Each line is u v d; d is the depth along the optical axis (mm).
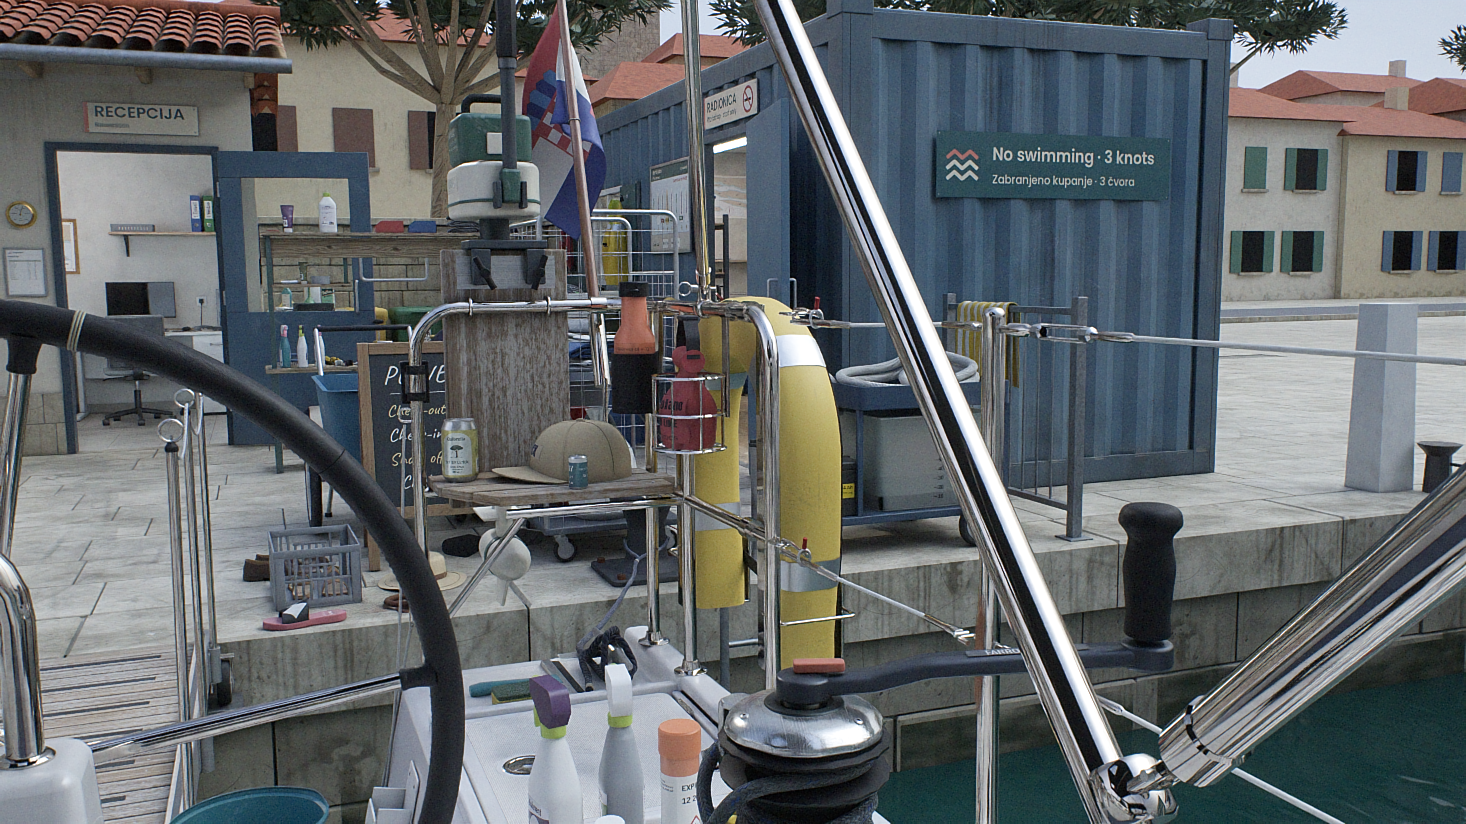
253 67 7952
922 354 786
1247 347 965
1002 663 884
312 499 5477
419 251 7636
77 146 8171
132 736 1106
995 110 6423
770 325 1860
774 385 1842
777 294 6186
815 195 6407
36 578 4908
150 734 1110
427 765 1995
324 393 5490
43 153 8127
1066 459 6780
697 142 1731
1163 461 7027
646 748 1957
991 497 728
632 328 2226
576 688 2286
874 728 871
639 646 2446
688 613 2233
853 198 859
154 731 1113
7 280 8119
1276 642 496
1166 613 883
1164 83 6799
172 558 2440
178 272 10960
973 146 6351
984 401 1312
